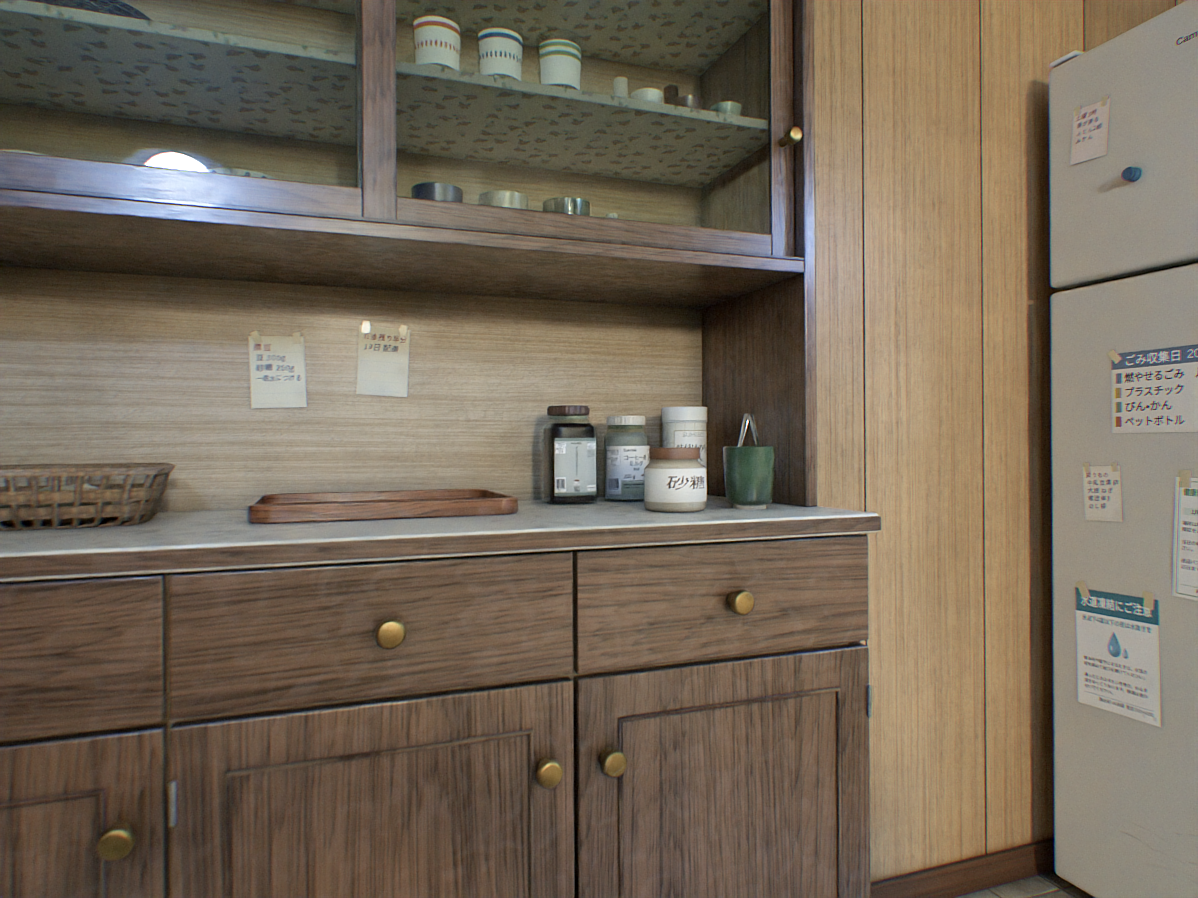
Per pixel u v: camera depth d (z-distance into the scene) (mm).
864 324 1590
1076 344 1605
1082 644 1595
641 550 925
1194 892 1395
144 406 1129
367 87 933
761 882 981
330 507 966
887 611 1608
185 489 1147
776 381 1213
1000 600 1715
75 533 854
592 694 903
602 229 1056
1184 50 1403
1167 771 1438
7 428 1071
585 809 899
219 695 767
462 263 1067
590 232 1050
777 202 1153
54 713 719
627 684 918
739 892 970
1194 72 1387
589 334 1368
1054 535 1655
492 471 1307
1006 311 1724
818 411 1550
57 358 1092
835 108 1567
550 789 885
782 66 1157
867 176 1594
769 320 1231
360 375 1232
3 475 864
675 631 940
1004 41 1725
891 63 1616
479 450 1299
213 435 1160
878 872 1597
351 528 888
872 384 1596
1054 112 1649
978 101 1698
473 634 855
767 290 1236
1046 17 1770
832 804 1019
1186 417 1402
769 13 1152
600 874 906
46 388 1087
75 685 725
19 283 1076
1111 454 1535
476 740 851
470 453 1294
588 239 1025
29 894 712
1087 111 1578
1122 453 1515
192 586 759
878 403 1602
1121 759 1520
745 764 974
